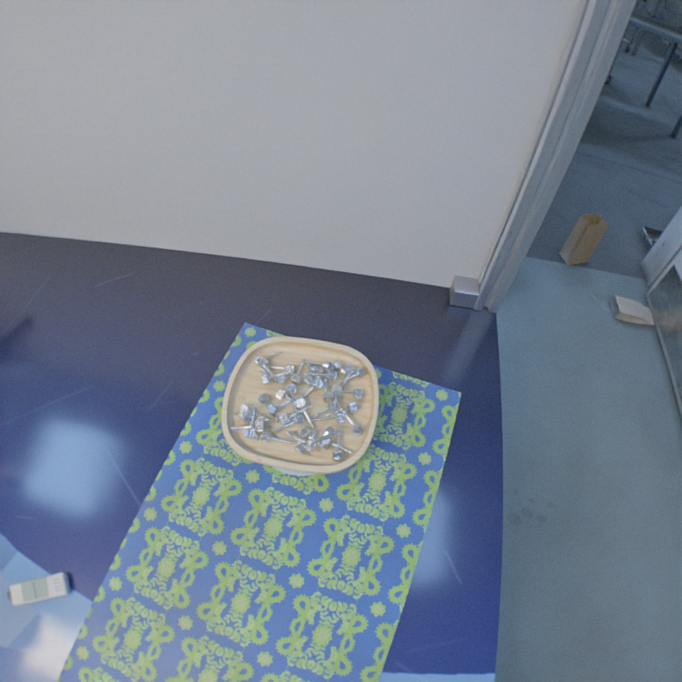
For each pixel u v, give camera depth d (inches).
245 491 19.15
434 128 18.70
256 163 21.76
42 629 13.94
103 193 24.65
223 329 24.65
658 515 45.25
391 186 21.85
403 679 14.46
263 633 15.35
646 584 39.97
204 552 17.25
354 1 14.38
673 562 41.31
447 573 17.36
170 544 17.29
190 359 23.31
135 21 15.48
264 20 15.39
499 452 21.02
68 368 22.31
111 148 21.67
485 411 22.41
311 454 18.05
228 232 26.32
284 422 18.52
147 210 25.52
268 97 18.49
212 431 20.83
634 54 181.26
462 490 19.78
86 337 23.67
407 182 21.48
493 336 25.42
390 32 15.28
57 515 17.35
